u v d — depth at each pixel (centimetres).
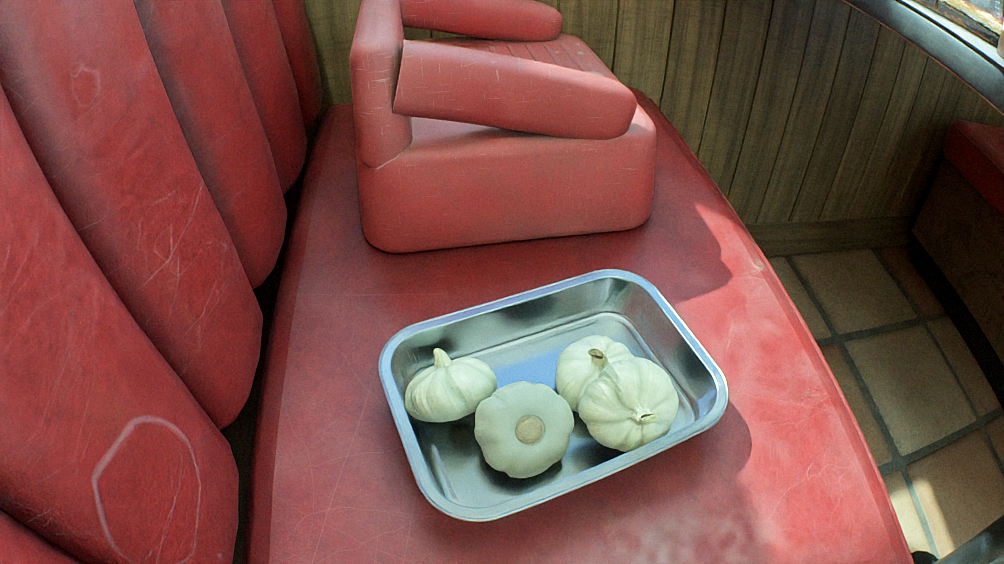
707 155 97.5
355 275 49.2
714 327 44.3
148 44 28.5
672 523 32.2
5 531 11.6
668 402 33.2
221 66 35.9
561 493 30.4
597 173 47.9
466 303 46.6
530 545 31.6
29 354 14.7
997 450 74.6
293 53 58.4
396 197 46.5
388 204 47.0
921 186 108.6
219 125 36.1
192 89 32.8
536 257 50.7
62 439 15.7
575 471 35.3
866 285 112.0
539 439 33.5
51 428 15.2
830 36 80.0
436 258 50.7
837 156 100.1
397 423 34.0
